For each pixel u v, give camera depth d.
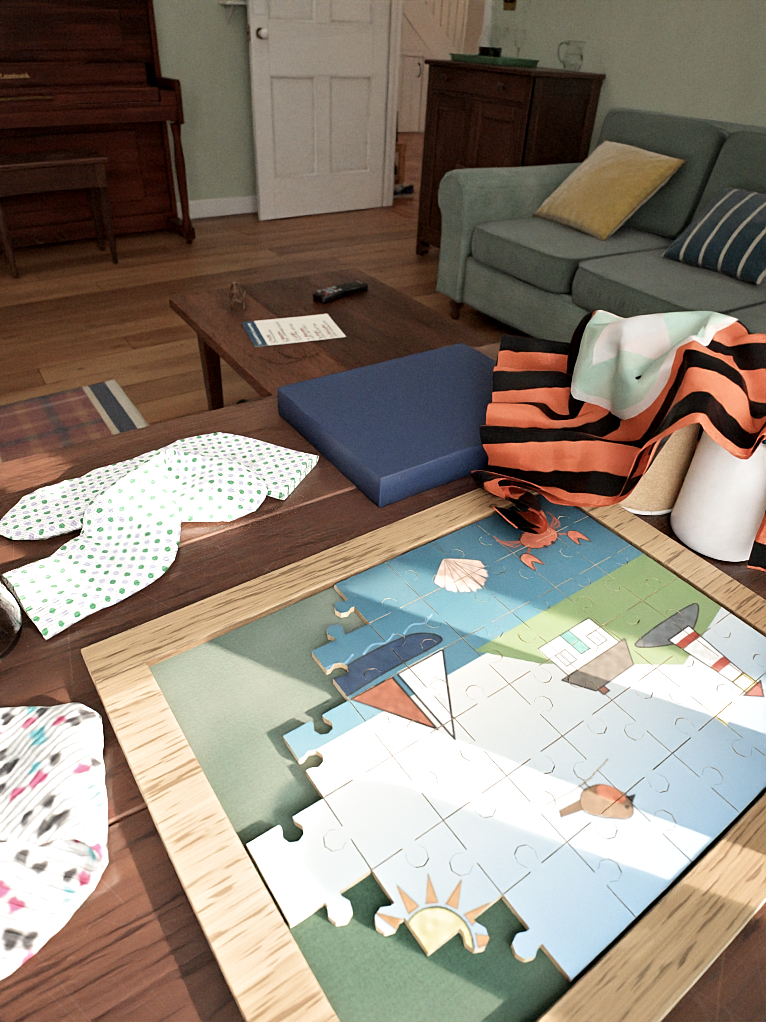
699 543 0.462
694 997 0.246
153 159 3.455
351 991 0.240
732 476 0.425
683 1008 0.243
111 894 0.268
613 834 0.290
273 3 3.390
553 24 2.878
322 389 0.587
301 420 0.563
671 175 2.288
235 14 3.525
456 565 0.433
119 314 2.684
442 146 3.143
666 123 2.335
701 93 2.438
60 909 0.258
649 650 0.380
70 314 2.667
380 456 0.501
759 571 0.456
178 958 0.250
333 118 3.929
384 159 4.309
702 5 2.322
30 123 2.825
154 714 0.328
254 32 3.406
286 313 1.569
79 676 0.357
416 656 0.370
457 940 0.257
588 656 0.375
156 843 0.287
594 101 2.795
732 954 0.259
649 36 2.531
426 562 0.434
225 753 0.319
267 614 0.394
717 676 0.367
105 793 0.293
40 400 2.060
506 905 0.268
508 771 0.314
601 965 0.246
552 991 0.243
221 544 0.453
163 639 0.368
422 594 0.410
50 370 2.245
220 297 1.640
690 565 0.441
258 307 1.594
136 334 2.523
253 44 3.436
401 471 0.486
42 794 0.284
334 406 0.562
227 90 3.722
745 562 0.463
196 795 0.295
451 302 2.754
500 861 0.279
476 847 0.284
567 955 0.250
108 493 0.447
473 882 0.271
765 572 0.455
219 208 4.056
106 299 2.820
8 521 0.448
